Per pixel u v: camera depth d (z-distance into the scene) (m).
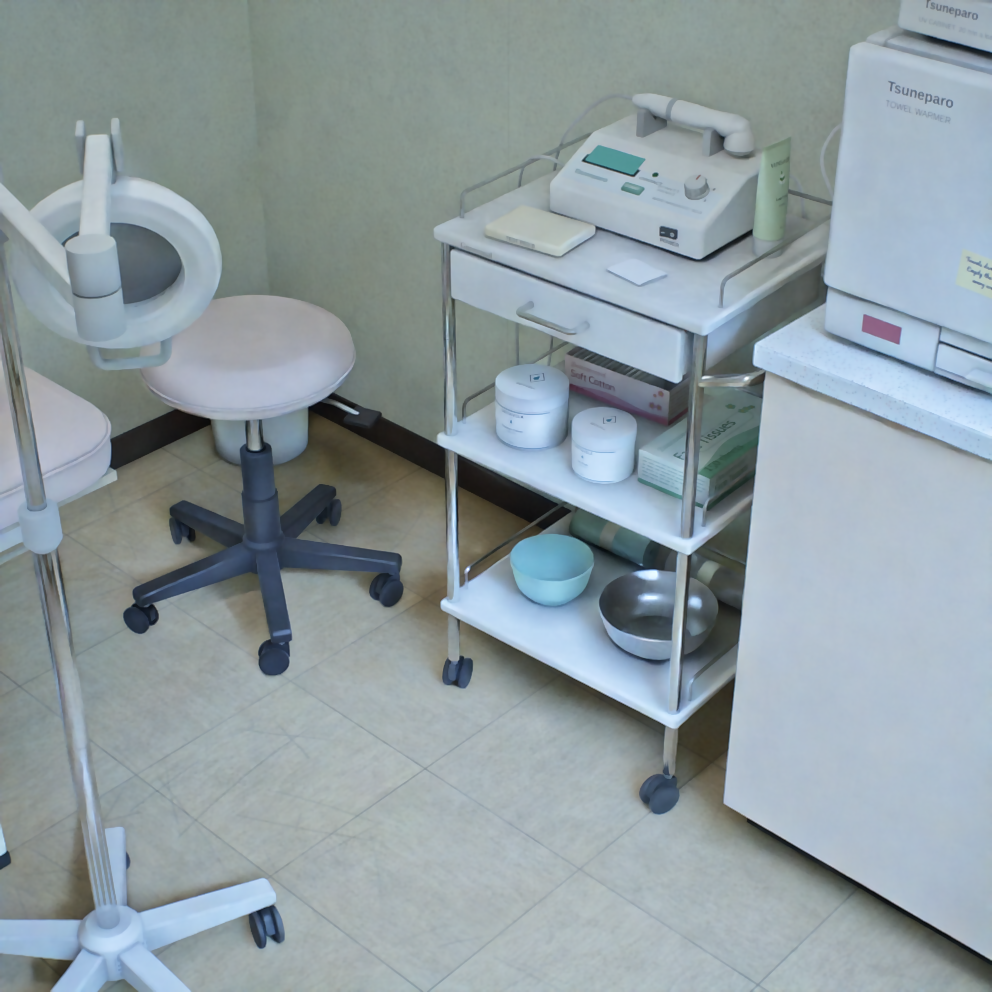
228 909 2.210
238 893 2.227
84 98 2.912
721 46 2.410
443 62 2.807
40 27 2.798
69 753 1.978
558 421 2.412
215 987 2.210
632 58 2.530
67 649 1.897
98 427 2.188
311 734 2.627
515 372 2.441
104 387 3.183
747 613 2.193
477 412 2.514
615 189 2.251
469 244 2.257
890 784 2.138
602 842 2.432
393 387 3.250
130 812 2.483
